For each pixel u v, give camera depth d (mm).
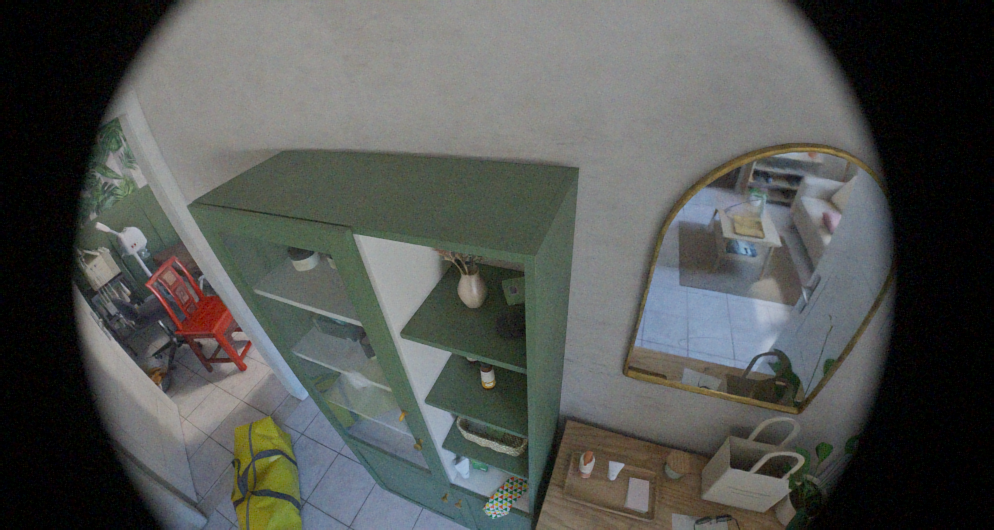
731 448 999
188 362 2837
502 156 812
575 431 1294
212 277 1776
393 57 762
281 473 1833
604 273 900
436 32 694
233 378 2675
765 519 961
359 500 1922
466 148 835
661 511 1045
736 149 613
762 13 469
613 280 902
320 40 798
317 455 2149
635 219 779
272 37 839
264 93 967
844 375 781
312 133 992
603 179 753
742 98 559
